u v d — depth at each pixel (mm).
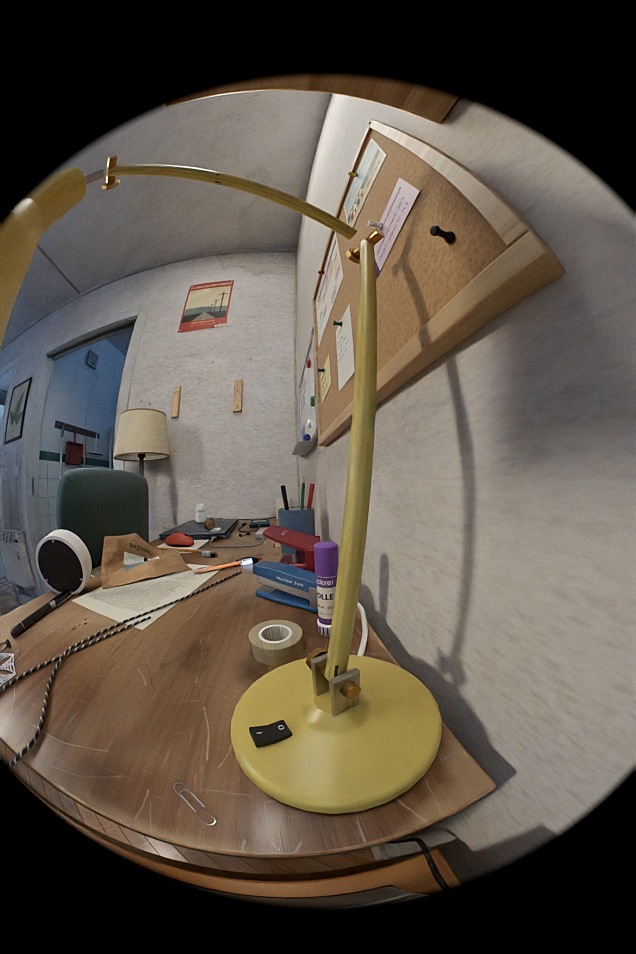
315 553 213
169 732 75
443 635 136
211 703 112
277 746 71
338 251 257
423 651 158
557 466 64
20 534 726
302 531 486
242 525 911
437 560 152
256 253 1075
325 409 432
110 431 1971
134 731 64
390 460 220
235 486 1119
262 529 745
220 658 167
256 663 166
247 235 937
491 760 53
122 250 650
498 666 83
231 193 547
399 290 137
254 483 1136
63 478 283
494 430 98
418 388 162
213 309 1048
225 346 1082
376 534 261
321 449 561
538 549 74
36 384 761
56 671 72
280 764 60
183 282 995
